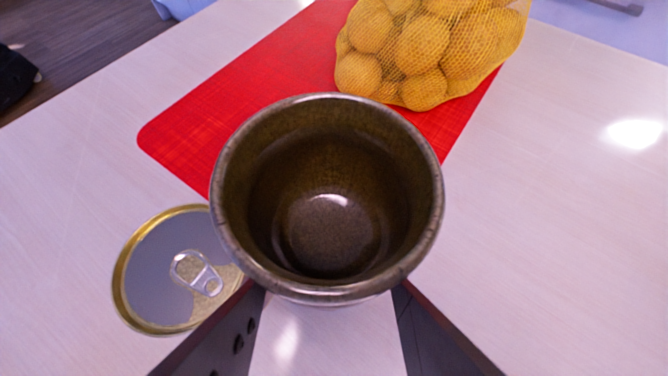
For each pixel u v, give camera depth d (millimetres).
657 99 328
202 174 263
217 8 398
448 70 242
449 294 217
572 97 326
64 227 236
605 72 349
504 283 222
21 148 274
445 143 288
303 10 398
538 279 224
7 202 246
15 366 189
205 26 377
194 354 53
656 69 354
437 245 236
